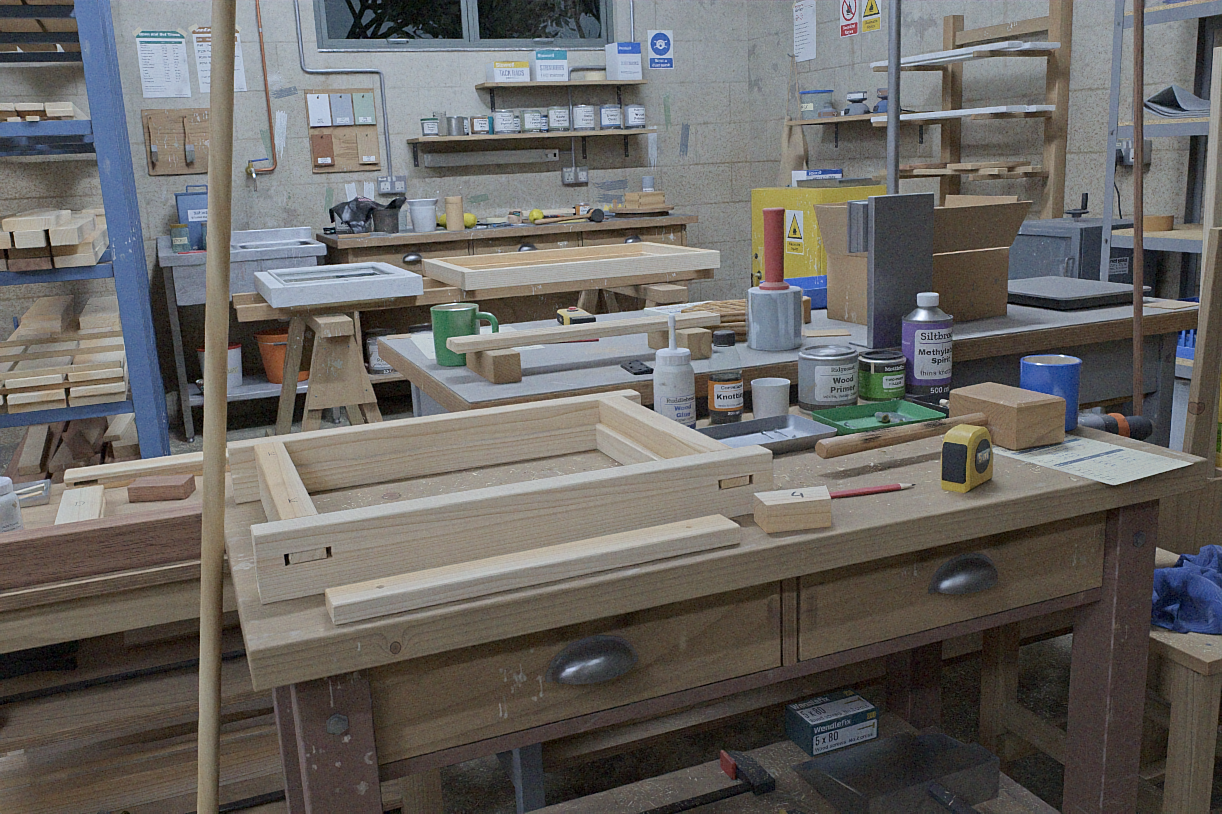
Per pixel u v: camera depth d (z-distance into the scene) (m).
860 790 1.543
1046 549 1.350
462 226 5.073
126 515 1.660
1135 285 1.860
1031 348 1.923
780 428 1.578
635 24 5.879
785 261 5.236
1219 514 1.987
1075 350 2.042
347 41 5.390
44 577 1.552
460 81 5.577
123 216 3.073
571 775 2.129
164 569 1.595
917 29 4.810
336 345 3.230
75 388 3.108
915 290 1.803
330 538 1.040
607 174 5.985
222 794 1.883
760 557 1.117
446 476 1.426
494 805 2.041
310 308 3.314
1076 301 2.103
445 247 5.066
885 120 4.515
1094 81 3.953
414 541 1.073
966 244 1.997
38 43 4.148
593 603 1.051
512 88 5.688
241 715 2.025
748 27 6.126
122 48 4.956
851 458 1.424
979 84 4.499
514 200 5.810
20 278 3.012
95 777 1.846
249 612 1.012
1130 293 2.154
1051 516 1.265
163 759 1.894
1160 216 3.382
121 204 3.065
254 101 5.217
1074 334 1.956
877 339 1.792
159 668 1.759
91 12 2.944
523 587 1.042
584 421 1.520
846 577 1.236
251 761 1.921
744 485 1.212
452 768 2.173
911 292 1.800
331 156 5.375
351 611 0.976
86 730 1.625
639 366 1.705
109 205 3.053
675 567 1.080
